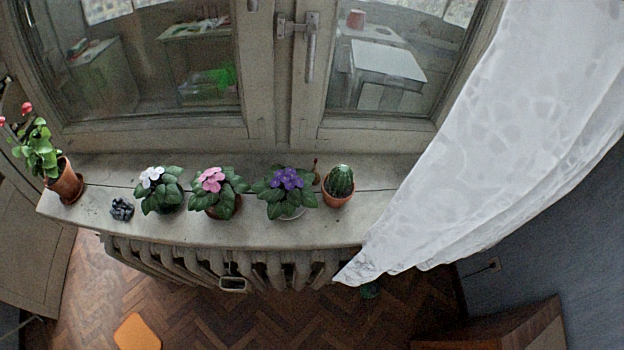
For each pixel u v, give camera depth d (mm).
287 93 517
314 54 379
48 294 587
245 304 1079
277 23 353
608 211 320
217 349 870
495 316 715
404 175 667
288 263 1207
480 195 130
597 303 242
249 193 584
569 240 489
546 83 71
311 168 652
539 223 675
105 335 697
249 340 941
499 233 295
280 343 953
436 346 710
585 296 316
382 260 259
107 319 776
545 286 548
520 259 746
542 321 396
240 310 1050
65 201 439
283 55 442
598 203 375
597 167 395
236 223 518
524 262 716
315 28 356
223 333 942
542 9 55
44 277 611
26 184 617
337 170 493
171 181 469
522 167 109
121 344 695
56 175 365
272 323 1026
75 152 565
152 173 434
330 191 537
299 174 524
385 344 971
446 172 143
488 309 861
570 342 277
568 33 51
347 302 1145
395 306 1131
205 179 464
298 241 507
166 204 478
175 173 492
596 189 393
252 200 565
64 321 603
